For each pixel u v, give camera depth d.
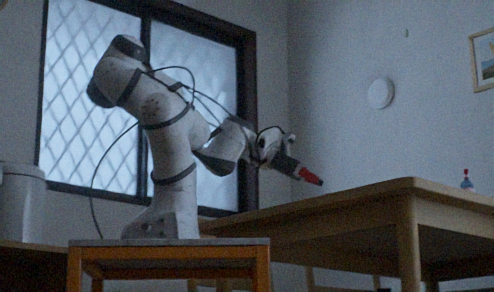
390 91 3.955
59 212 3.366
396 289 3.745
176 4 4.035
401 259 2.043
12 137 3.292
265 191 4.196
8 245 2.801
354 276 3.929
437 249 2.908
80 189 3.447
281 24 4.550
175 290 3.682
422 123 3.807
